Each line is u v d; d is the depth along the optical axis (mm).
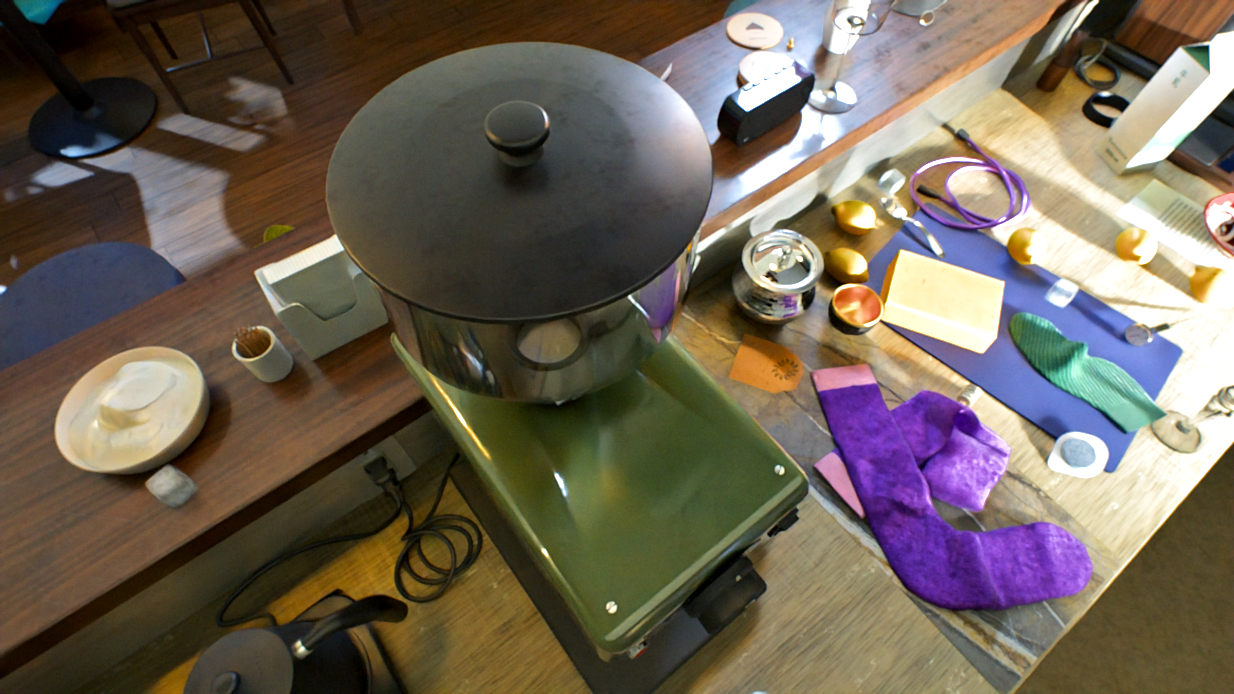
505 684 690
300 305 639
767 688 690
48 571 593
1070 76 1220
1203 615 1556
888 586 745
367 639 687
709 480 448
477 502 757
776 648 710
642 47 2675
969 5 1062
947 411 796
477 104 339
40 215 2181
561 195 306
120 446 623
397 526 776
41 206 2202
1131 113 1040
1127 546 770
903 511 778
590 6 2820
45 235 2136
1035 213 1042
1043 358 890
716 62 980
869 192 1063
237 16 2764
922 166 1085
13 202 2210
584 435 465
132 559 599
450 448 827
